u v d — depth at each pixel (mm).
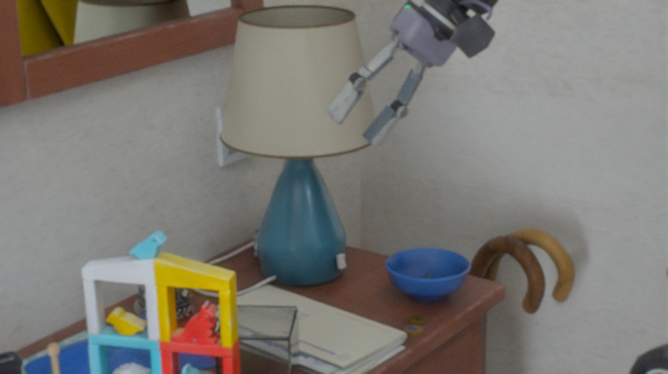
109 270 1124
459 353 1526
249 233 1745
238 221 1719
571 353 1821
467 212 1861
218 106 1639
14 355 1243
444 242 1900
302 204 1531
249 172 1720
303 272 1540
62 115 1413
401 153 1902
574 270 1667
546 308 1825
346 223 1950
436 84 1832
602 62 1670
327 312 1457
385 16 1852
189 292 1513
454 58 1802
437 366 1483
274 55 1436
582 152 1724
